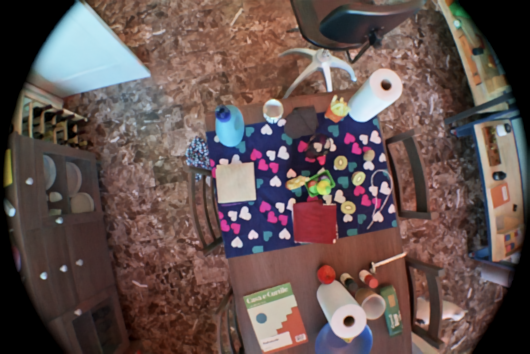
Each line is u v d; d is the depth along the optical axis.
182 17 1.787
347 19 0.772
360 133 0.999
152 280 1.711
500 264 1.345
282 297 0.969
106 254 1.553
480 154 1.454
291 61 1.775
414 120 1.763
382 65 1.778
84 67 1.453
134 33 1.781
